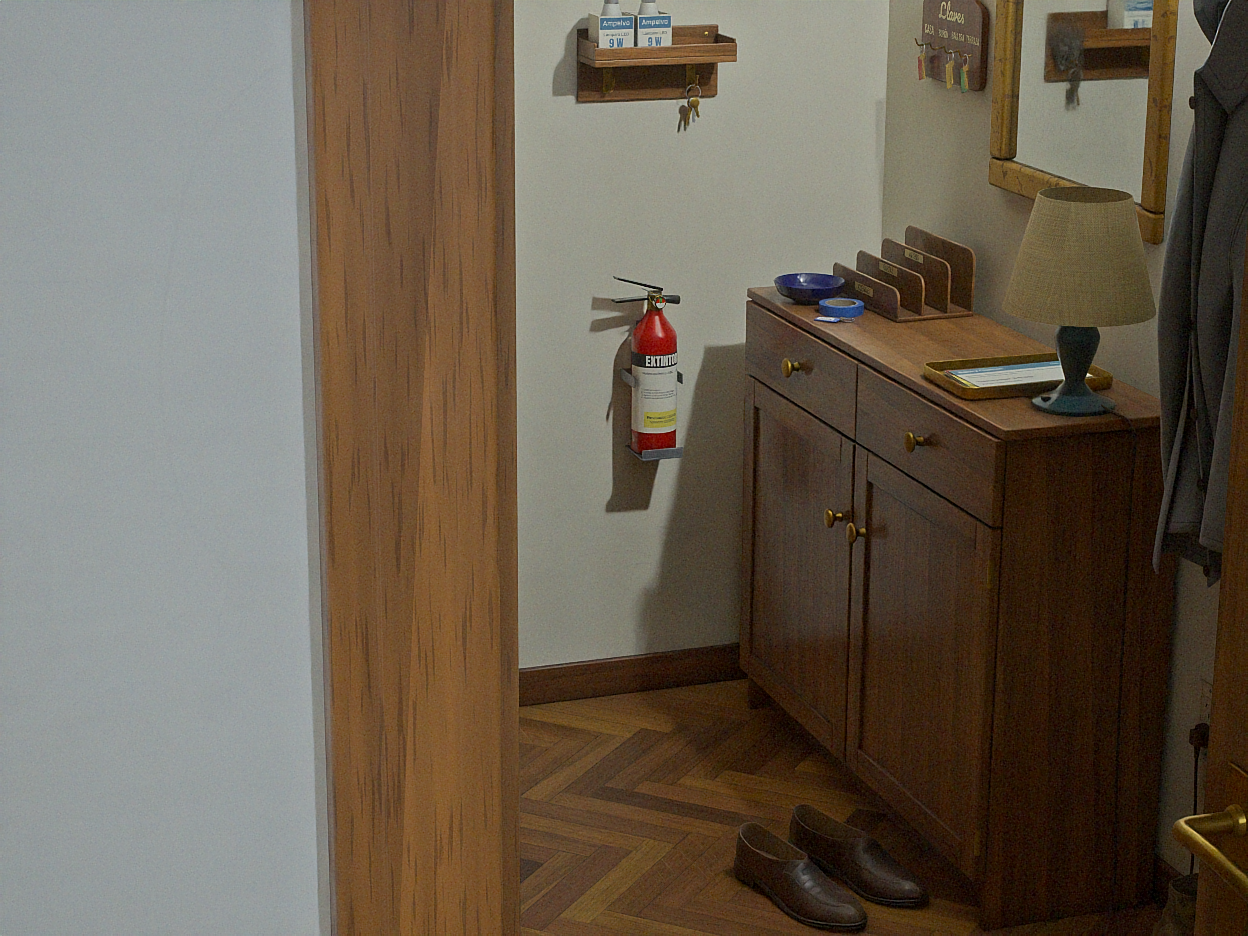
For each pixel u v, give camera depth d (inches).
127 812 25.40
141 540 24.70
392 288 24.31
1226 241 136.40
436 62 23.86
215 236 24.14
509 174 24.89
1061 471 150.76
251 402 24.69
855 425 167.84
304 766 25.90
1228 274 136.82
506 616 26.15
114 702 25.05
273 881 26.13
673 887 163.59
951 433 154.26
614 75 182.28
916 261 178.86
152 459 24.52
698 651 196.91
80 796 25.19
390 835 25.86
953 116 180.01
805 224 190.86
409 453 24.82
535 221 183.77
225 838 25.82
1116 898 160.53
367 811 25.70
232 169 24.02
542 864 166.75
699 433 192.60
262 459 24.88
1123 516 153.04
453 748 25.83
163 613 24.97
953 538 155.91
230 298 24.35
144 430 24.41
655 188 186.14
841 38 187.80
